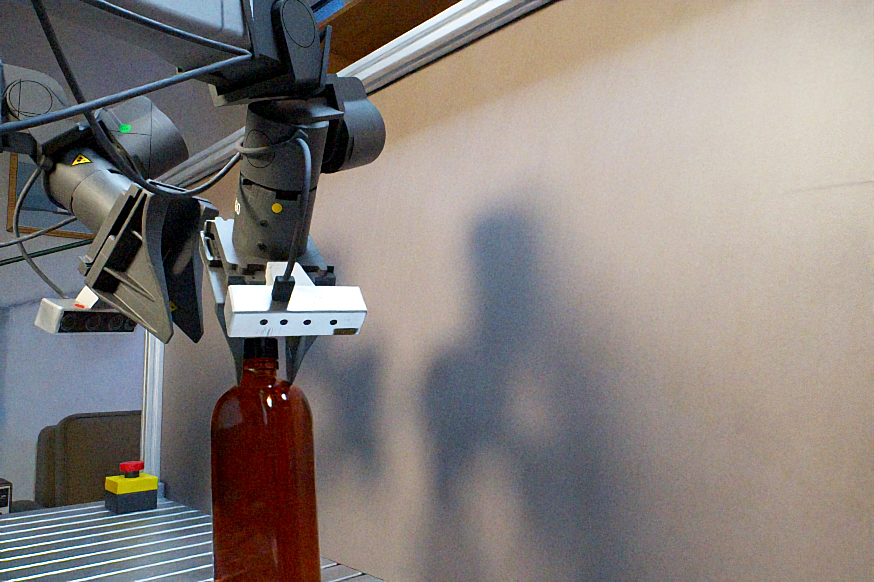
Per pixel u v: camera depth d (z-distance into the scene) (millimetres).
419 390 727
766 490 455
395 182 785
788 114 462
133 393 2500
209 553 866
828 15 446
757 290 469
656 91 539
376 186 812
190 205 574
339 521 820
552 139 615
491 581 632
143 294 531
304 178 391
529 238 627
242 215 473
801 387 443
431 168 739
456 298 695
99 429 2172
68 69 322
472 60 702
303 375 905
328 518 838
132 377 2503
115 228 548
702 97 510
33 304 2287
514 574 612
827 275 436
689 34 521
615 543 538
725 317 485
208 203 587
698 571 486
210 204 588
